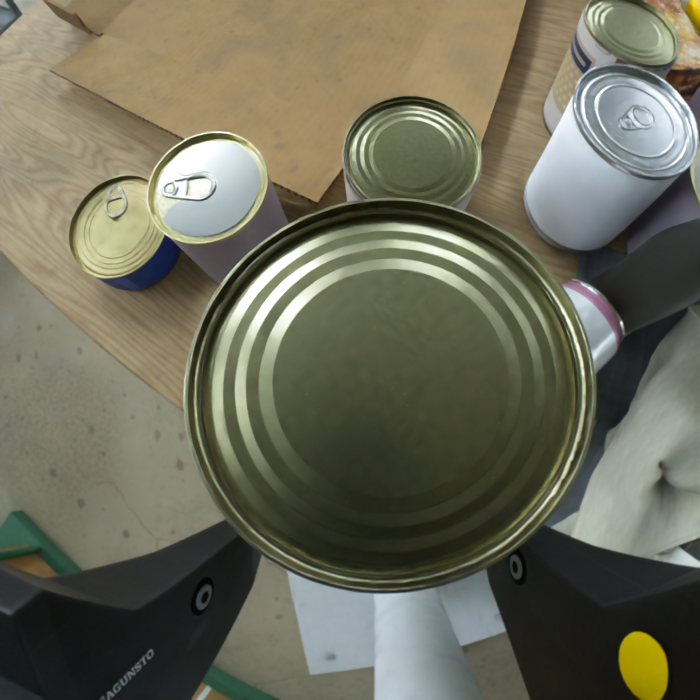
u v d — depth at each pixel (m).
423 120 0.228
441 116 0.228
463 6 0.418
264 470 0.058
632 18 0.241
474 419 0.057
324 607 0.547
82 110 0.443
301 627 0.520
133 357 0.276
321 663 0.450
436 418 0.059
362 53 0.410
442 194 0.201
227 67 0.433
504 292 0.072
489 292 0.073
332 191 0.332
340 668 0.435
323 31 0.439
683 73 0.269
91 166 0.393
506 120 0.337
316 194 0.308
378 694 0.190
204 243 0.226
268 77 0.414
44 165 0.406
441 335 0.069
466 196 0.197
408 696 0.162
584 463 0.174
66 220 0.360
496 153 0.321
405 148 0.220
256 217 0.236
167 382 0.262
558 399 0.056
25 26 0.582
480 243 0.081
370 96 0.376
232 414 0.065
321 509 0.052
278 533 0.050
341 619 0.521
